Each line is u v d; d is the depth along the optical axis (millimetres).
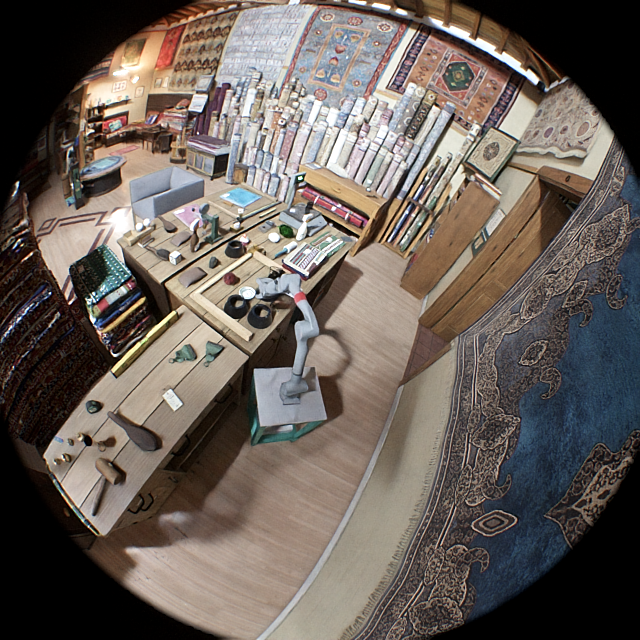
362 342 2551
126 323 1266
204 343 1067
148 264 1272
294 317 2145
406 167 2754
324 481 1573
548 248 986
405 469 1284
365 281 3215
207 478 1307
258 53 2670
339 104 3085
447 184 3228
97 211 2337
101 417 655
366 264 3478
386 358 2526
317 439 1777
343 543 1140
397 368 2491
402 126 2646
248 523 1196
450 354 1742
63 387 910
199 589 673
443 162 2956
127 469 591
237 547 1042
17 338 463
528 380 777
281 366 2076
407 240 3872
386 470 1474
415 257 3762
